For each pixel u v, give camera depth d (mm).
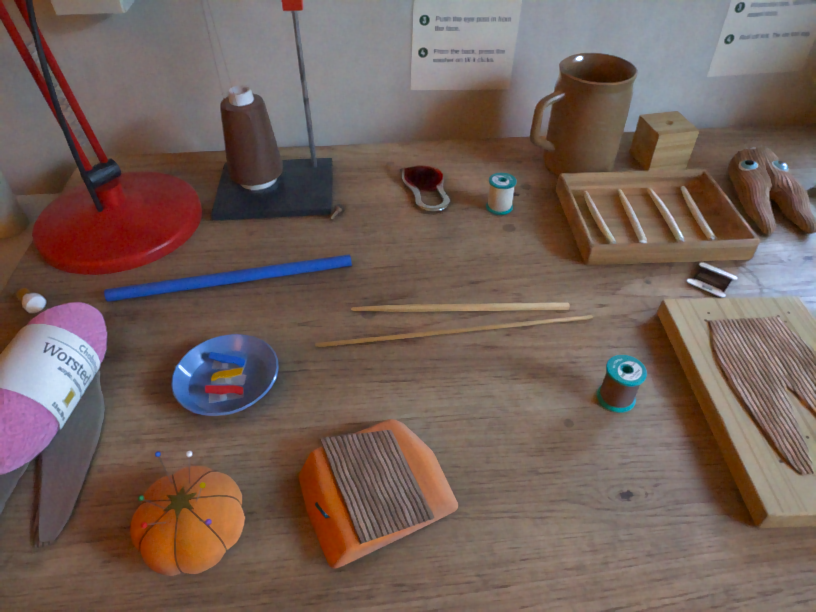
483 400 478
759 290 568
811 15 733
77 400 453
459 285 576
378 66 734
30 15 512
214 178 715
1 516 410
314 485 407
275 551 391
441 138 809
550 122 692
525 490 421
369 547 378
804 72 785
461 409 472
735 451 423
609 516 407
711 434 454
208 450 446
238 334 508
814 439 428
